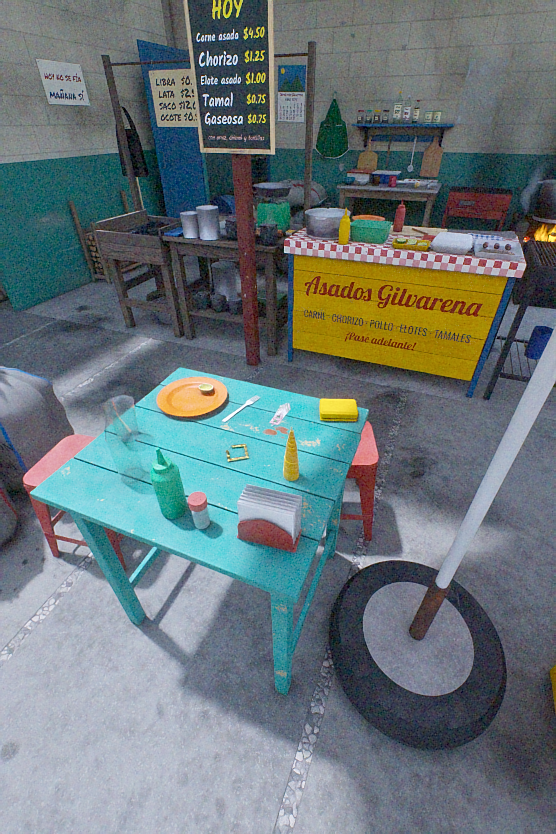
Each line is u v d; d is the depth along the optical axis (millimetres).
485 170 4216
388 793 1039
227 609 1430
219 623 1390
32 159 3421
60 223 3804
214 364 2857
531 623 1389
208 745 1119
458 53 3777
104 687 1234
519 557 1598
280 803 1024
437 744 1035
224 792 1041
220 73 1843
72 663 1288
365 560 1588
